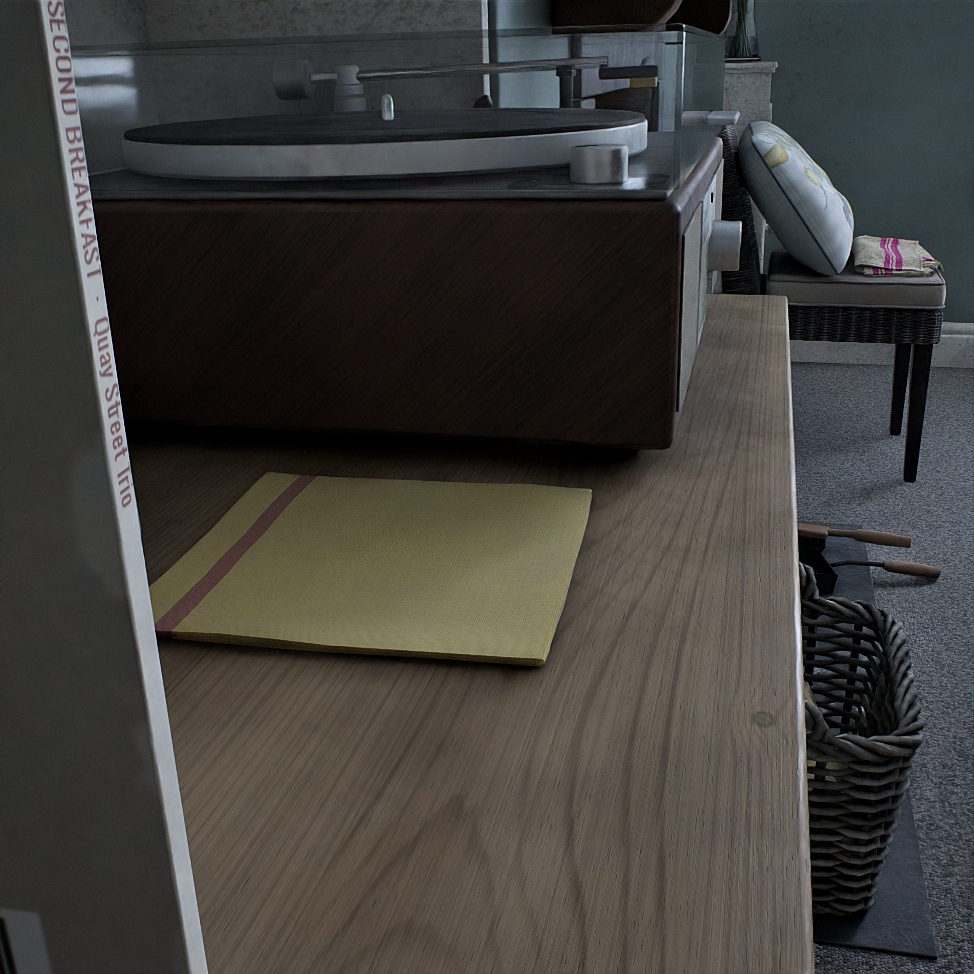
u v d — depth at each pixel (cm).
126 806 16.4
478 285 49.7
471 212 48.6
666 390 49.4
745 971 23.4
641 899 25.5
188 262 52.6
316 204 50.3
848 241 253.3
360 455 54.9
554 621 37.2
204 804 29.2
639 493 49.2
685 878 26.1
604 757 30.8
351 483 49.9
